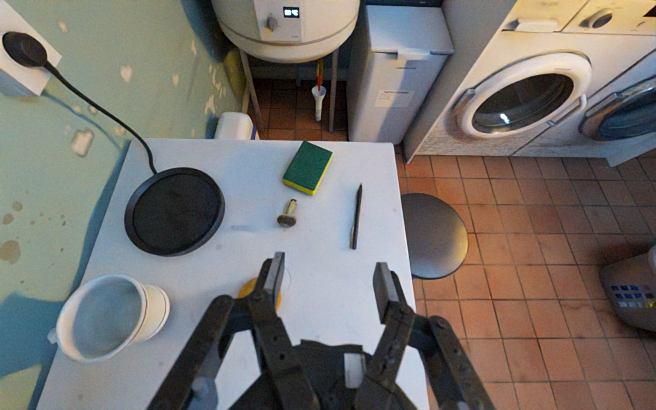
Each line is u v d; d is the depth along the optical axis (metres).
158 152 0.544
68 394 0.375
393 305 0.147
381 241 0.483
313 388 0.101
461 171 1.412
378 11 0.991
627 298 1.142
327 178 0.533
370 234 0.488
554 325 1.114
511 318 1.120
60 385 0.379
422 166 1.416
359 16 1.148
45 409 0.367
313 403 0.089
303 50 0.859
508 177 1.407
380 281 0.165
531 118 1.110
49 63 0.340
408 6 1.012
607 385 1.032
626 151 1.385
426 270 0.750
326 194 0.518
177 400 0.092
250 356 0.402
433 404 0.987
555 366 1.052
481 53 0.789
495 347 1.072
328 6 0.762
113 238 0.468
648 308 1.012
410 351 0.412
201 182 0.502
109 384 0.381
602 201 1.367
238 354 0.402
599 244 1.270
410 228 0.802
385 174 0.542
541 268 1.212
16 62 0.315
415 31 0.950
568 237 1.279
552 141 1.308
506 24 0.750
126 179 0.516
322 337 0.416
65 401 0.372
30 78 0.332
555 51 0.844
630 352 1.082
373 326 0.425
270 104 1.556
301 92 1.603
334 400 0.098
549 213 1.328
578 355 1.071
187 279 0.444
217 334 0.116
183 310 0.425
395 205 0.514
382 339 0.117
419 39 0.933
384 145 0.571
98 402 0.373
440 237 0.794
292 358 0.105
